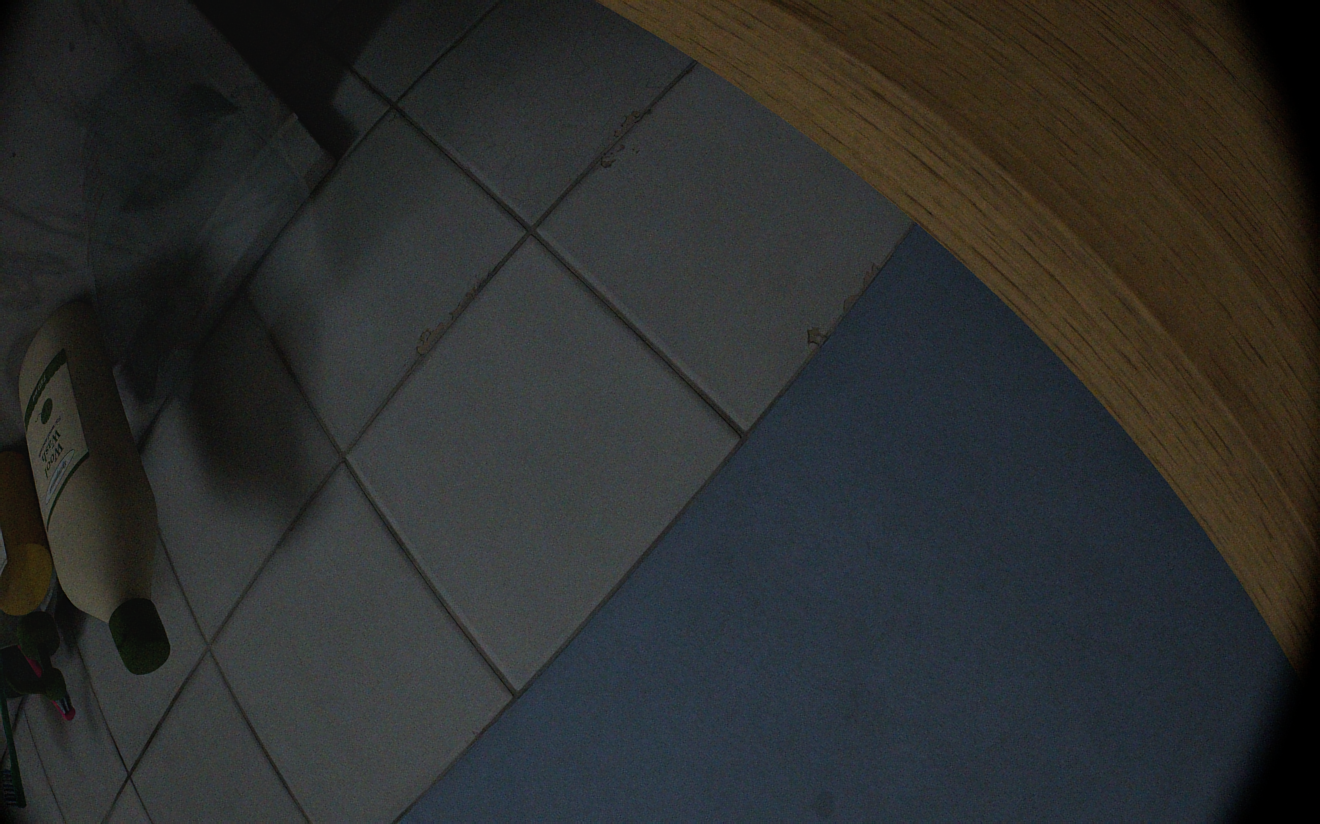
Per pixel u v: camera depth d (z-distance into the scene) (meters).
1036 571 0.252
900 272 0.299
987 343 0.281
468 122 0.370
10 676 0.236
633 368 0.310
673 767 0.269
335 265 0.367
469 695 0.290
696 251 0.317
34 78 0.212
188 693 0.325
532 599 0.295
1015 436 0.268
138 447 0.379
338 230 0.373
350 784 0.291
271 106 0.364
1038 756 0.231
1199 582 0.225
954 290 0.290
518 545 0.302
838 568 0.275
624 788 0.271
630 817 0.267
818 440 0.290
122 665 0.342
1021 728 0.236
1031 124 0.121
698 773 0.266
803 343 0.295
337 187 0.383
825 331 0.294
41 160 0.244
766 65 0.163
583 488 0.302
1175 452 0.120
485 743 0.289
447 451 0.321
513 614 0.295
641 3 0.185
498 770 0.284
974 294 0.288
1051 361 0.271
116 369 0.373
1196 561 0.228
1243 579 0.114
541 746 0.283
